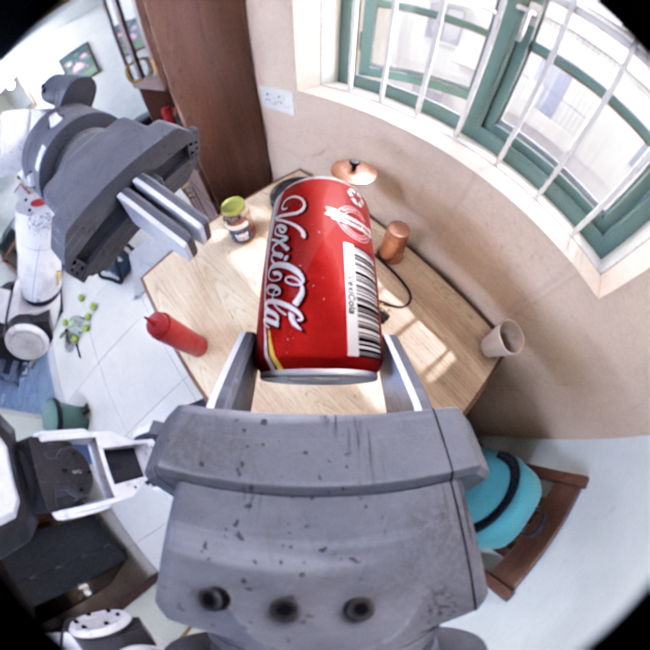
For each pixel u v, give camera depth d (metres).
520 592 0.189
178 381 1.217
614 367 0.268
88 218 0.079
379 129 0.431
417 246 0.632
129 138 0.086
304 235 0.112
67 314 1.344
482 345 0.528
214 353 0.527
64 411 0.862
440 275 0.608
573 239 0.306
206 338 0.539
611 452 0.278
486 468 0.059
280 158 0.815
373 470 0.053
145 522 0.880
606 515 0.164
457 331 0.554
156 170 0.113
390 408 0.110
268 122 0.679
